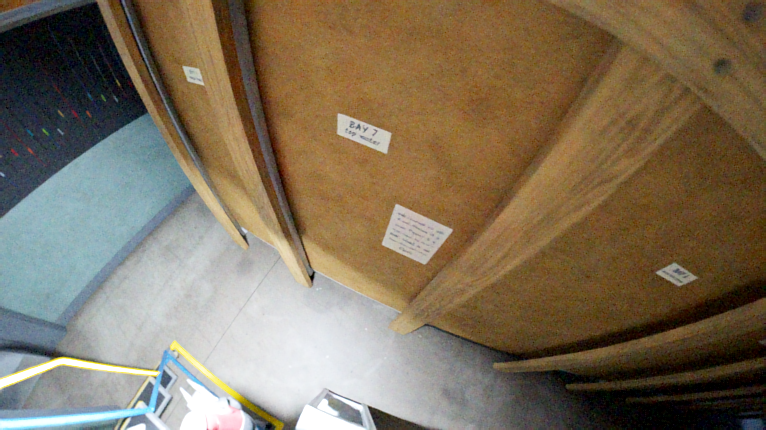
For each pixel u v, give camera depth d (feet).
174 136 2.893
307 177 2.765
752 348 1.433
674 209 1.162
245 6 1.387
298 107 2.002
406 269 3.486
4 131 1.449
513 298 2.932
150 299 4.377
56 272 2.835
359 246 3.546
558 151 0.994
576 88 1.056
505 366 4.631
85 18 2.061
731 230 0.960
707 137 0.785
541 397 4.627
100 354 3.094
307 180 2.813
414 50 1.298
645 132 0.724
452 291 2.510
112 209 4.123
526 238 1.491
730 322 1.054
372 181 2.347
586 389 4.259
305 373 4.407
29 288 2.205
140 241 5.195
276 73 1.798
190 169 3.435
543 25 0.919
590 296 2.253
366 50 1.404
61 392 2.152
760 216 0.765
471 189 1.920
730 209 0.897
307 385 4.247
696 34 0.348
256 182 2.530
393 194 2.363
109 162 3.741
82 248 3.459
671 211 1.184
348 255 3.990
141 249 5.088
